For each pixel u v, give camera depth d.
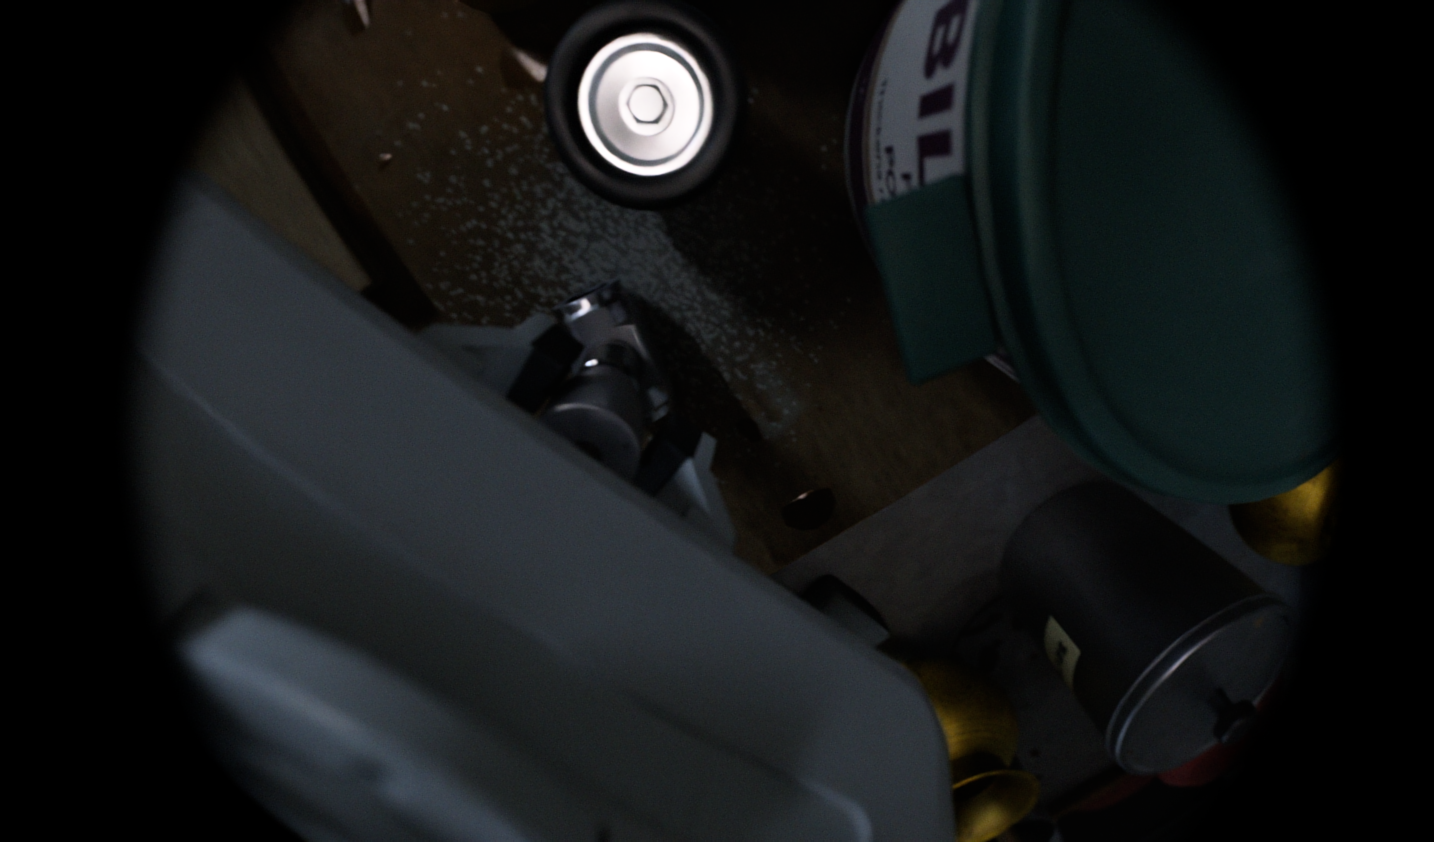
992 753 0.365
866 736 0.097
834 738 0.092
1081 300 0.095
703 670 0.085
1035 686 0.491
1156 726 0.284
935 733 0.109
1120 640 0.296
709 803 0.073
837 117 0.194
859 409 0.243
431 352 0.093
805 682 0.097
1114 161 0.085
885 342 0.232
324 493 0.065
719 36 0.142
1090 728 0.536
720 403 0.235
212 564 0.053
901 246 0.095
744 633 0.095
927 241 0.095
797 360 0.231
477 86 0.178
